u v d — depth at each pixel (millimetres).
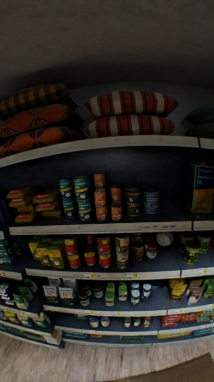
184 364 853
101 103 513
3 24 162
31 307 1208
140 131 568
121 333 1257
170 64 482
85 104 521
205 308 946
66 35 297
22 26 199
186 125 861
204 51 277
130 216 813
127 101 495
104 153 1017
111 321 1379
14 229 879
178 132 902
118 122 569
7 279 1544
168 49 350
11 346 1563
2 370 1239
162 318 1249
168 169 981
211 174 641
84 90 875
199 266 814
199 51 291
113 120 573
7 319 1464
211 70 412
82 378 1203
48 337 1411
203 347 1195
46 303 1241
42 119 590
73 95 905
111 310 1116
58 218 909
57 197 864
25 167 1155
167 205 888
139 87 799
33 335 1455
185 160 922
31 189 872
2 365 1301
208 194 692
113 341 1451
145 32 265
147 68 573
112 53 446
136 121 550
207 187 677
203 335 1219
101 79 756
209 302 954
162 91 777
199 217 705
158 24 202
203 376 688
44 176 1168
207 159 874
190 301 1007
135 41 335
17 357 1428
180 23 163
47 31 256
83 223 809
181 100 776
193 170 676
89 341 1489
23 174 1186
